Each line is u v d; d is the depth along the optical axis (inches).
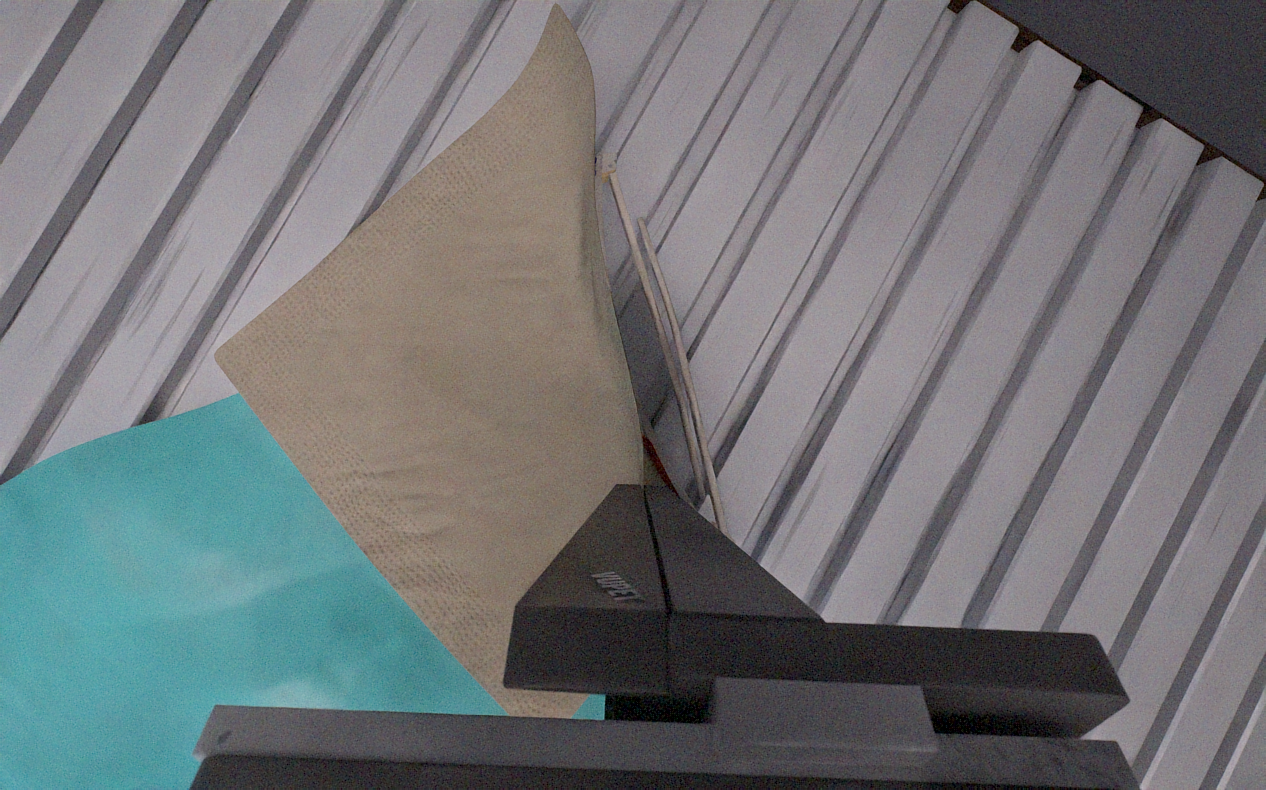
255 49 10.12
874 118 10.95
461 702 9.40
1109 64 11.01
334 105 10.38
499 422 10.22
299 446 9.62
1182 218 11.59
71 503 8.88
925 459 10.96
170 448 9.35
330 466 9.59
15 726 8.72
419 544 9.73
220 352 9.94
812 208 10.84
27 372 9.76
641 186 10.60
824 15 10.90
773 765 2.73
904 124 11.05
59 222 10.04
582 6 10.59
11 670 8.70
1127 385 11.29
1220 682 11.38
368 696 8.98
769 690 2.76
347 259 10.12
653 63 11.11
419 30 10.32
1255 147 11.05
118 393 9.86
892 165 10.97
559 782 2.62
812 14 10.88
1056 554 11.14
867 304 10.90
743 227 11.22
